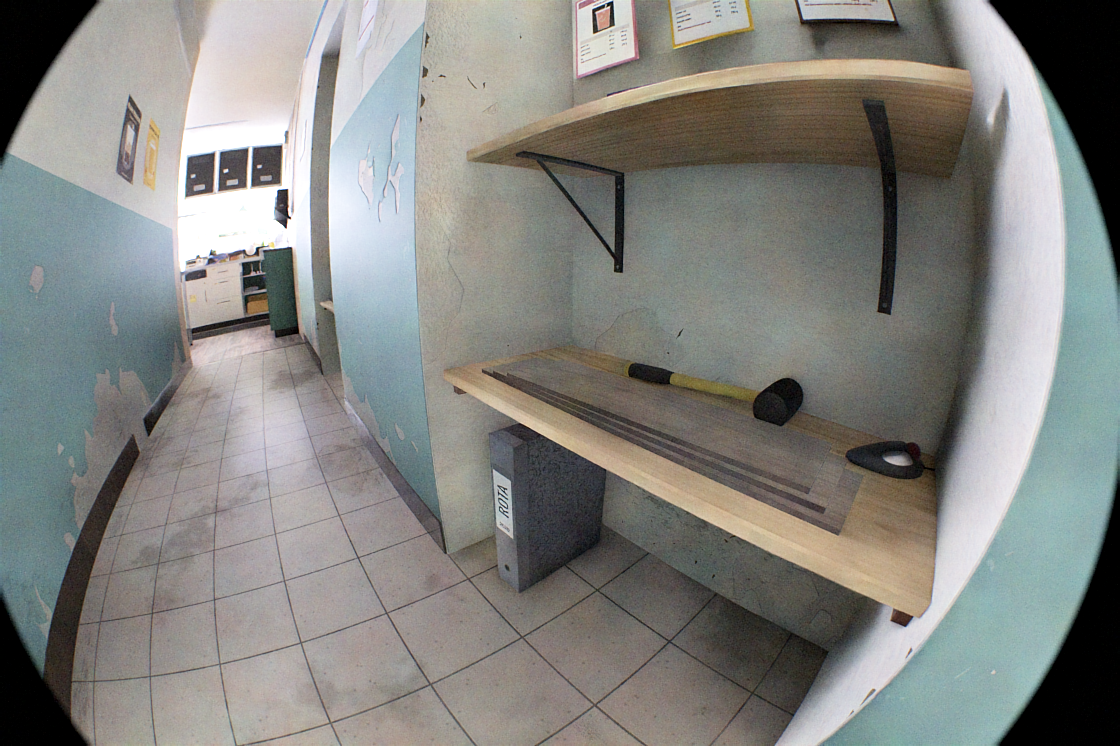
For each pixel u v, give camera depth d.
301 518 0.933
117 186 0.854
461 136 0.639
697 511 0.349
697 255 0.642
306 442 1.368
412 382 0.781
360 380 1.220
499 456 0.683
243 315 4.457
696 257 0.645
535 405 0.580
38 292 0.379
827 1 0.257
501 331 0.814
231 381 2.072
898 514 0.274
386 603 0.700
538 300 0.854
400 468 1.016
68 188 0.447
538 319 0.867
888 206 0.286
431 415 0.757
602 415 0.505
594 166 0.666
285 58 2.321
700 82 0.282
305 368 2.341
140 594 0.494
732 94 0.280
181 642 0.438
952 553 0.168
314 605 0.656
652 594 0.742
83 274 0.665
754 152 0.454
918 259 0.347
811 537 0.275
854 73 0.171
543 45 0.671
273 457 1.234
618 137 0.479
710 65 0.501
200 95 2.281
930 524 0.245
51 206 0.370
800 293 0.511
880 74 0.153
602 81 0.689
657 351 0.759
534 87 0.695
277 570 0.729
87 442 0.649
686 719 0.447
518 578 0.741
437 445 0.782
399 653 0.583
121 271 1.035
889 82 0.154
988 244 0.204
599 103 0.380
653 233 0.703
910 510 0.275
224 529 0.819
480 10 0.557
